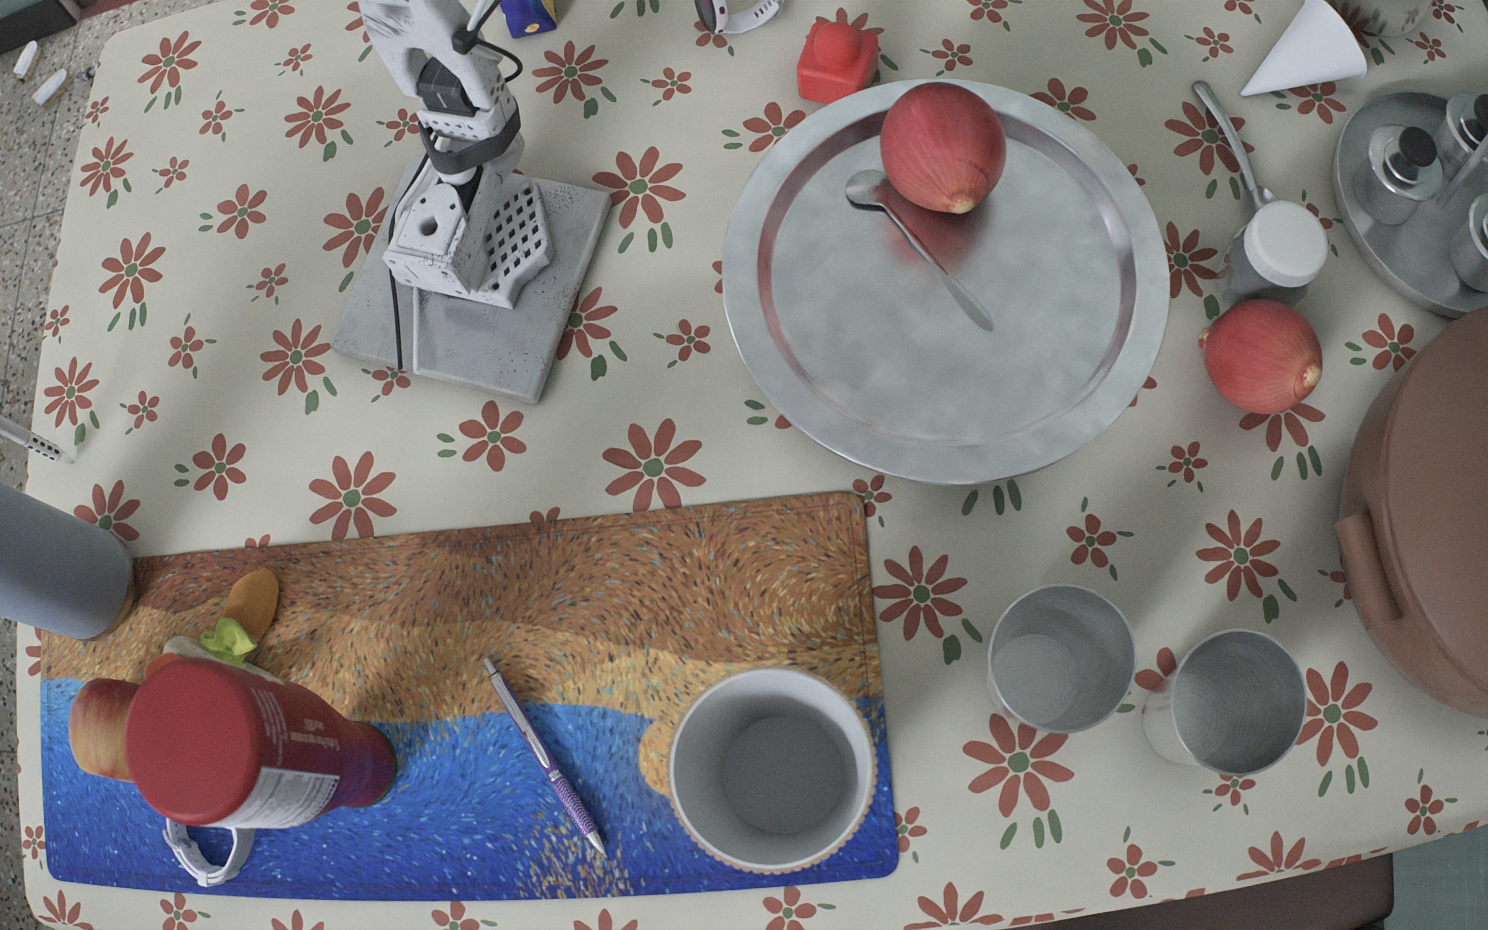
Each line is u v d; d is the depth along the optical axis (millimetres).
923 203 630
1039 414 622
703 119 802
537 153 806
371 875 668
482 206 721
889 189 670
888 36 810
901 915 638
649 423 739
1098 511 697
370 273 774
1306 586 670
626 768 676
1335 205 742
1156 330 617
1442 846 1040
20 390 1669
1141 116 774
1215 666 634
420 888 664
